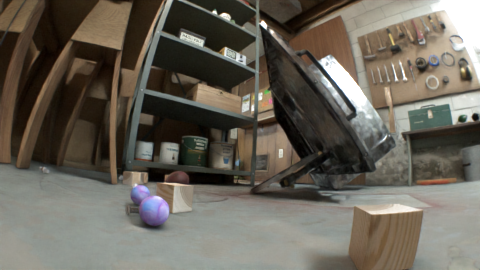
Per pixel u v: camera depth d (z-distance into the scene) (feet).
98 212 0.675
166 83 4.582
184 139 3.871
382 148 2.973
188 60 4.129
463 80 2.483
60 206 0.587
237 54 4.484
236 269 0.388
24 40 1.143
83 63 3.627
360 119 3.183
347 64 5.610
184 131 5.122
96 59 3.368
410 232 0.276
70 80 3.430
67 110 3.382
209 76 4.871
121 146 4.118
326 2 6.725
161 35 3.221
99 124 3.844
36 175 1.113
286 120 5.093
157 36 3.158
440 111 2.759
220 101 4.140
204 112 3.872
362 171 1.586
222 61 4.133
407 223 0.284
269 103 9.467
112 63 3.403
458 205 0.637
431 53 3.353
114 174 1.736
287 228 0.775
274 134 8.938
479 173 1.714
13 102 1.204
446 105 2.610
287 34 8.129
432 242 0.336
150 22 2.483
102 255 0.334
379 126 3.056
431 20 3.006
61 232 0.367
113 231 0.509
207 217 0.926
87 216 0.581
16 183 0.639
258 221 0.906
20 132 2.588
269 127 9.287
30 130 1.228
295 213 1.129
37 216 0.392
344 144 2.028
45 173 1.382
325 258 0.430
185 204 0.990
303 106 2.766
